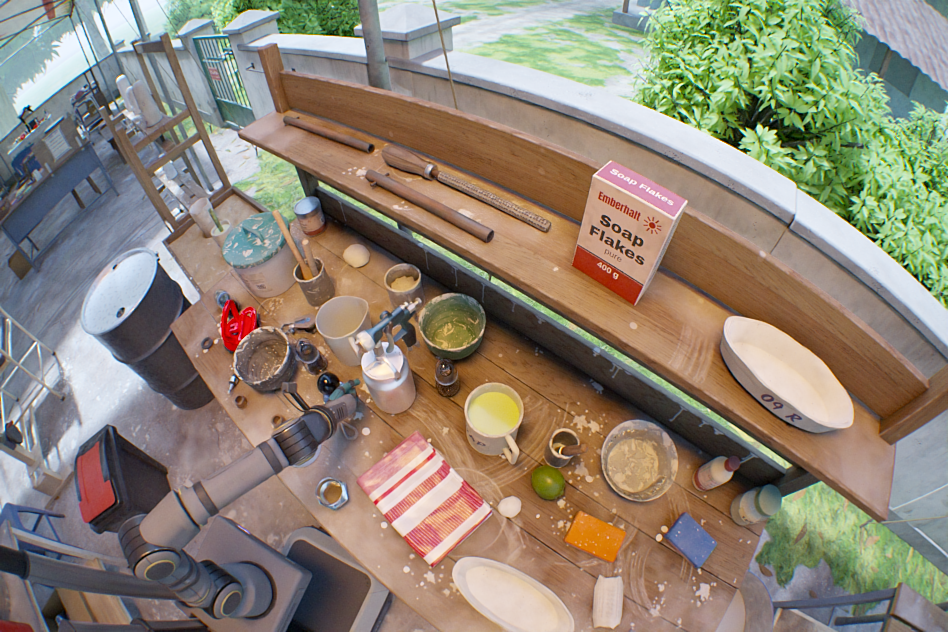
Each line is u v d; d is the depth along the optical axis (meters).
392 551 0.676
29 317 2.201
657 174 1.168
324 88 0.778
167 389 1.555
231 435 1.673
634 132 1.103
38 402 1.722
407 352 0.932
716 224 0.444
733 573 0.583
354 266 1.084
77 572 0.368
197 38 2.624
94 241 2.691
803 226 0.874
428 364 0.912
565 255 0.578
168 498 0.427
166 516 0.410
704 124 2.224
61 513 1.316
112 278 1.334
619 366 0.778
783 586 1.100
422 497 0.729
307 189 1.153
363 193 0.684
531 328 0.907
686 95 2.226
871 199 1.400
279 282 1.017
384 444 0.805
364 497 0.740
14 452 1.147
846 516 1.201
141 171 1.445
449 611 0.606
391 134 0.753
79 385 1.816
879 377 0.345
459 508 0.712
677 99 2.375
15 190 4.276
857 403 0.398
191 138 1.595
